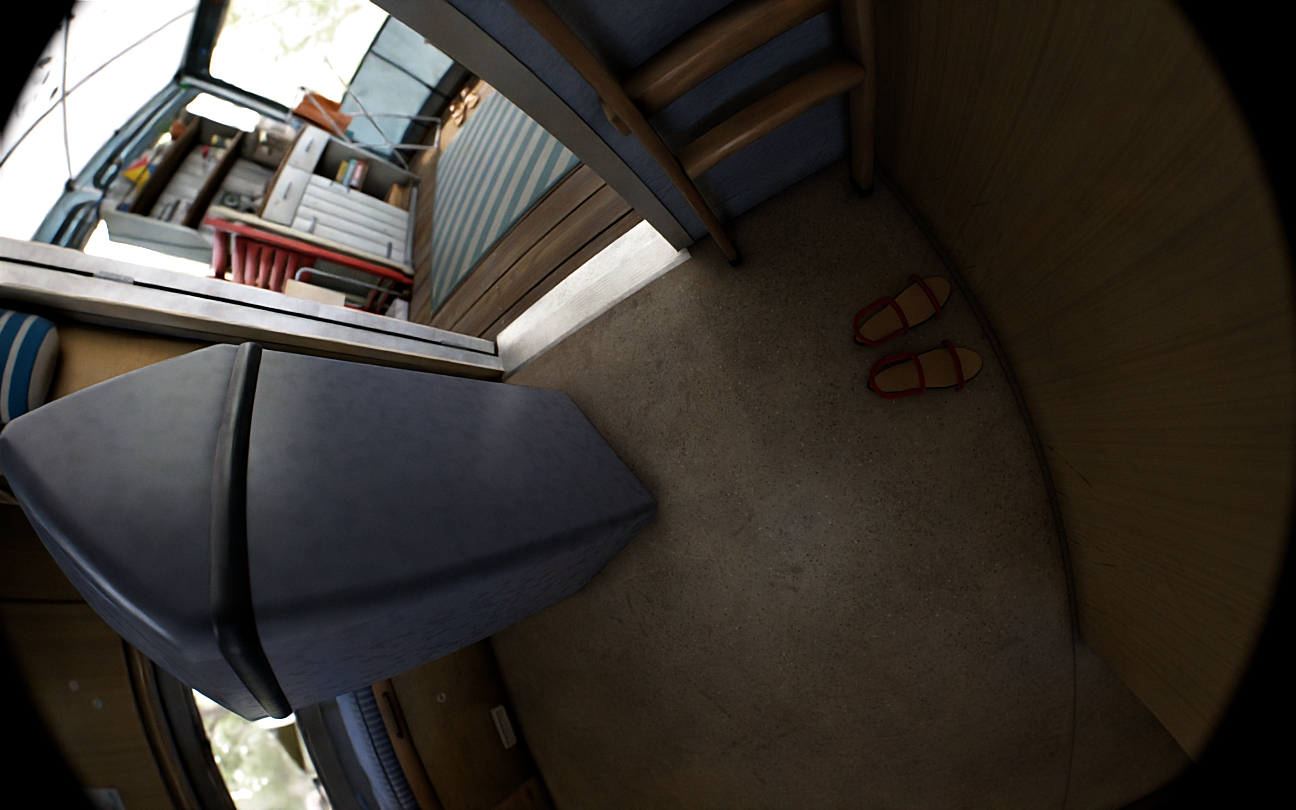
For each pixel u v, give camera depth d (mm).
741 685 490
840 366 474
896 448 416
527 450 505
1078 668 185
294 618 153
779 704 445
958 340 373
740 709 481
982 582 313
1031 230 196
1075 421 213
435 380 493
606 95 244
